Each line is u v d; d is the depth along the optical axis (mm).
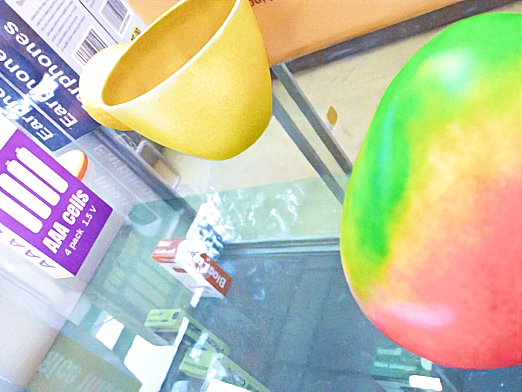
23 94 470
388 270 123
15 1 415
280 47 345
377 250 124
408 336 129
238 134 291
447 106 110
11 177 308
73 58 448
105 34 496
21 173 313
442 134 111
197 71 252
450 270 114
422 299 120
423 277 118
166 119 268
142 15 366
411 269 119
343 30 318
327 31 322
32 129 496
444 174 111
